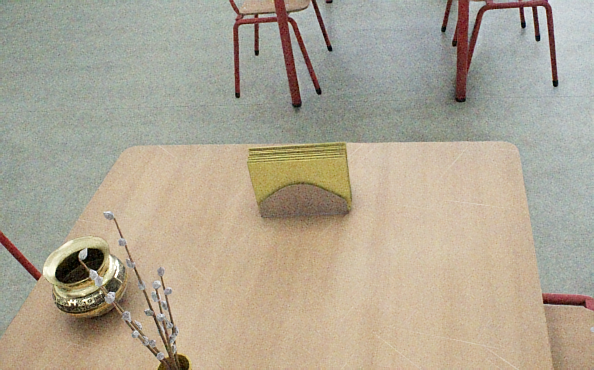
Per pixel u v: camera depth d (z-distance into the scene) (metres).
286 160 0.934
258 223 1.001
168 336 0.575
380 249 0.913
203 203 1.064
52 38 3.502
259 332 0.826
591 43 2.530
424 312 0.810
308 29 3.049
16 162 2.483
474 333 0.772
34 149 2.542
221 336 0.830
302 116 2.418
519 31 2.704
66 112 2.755
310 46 2.895
